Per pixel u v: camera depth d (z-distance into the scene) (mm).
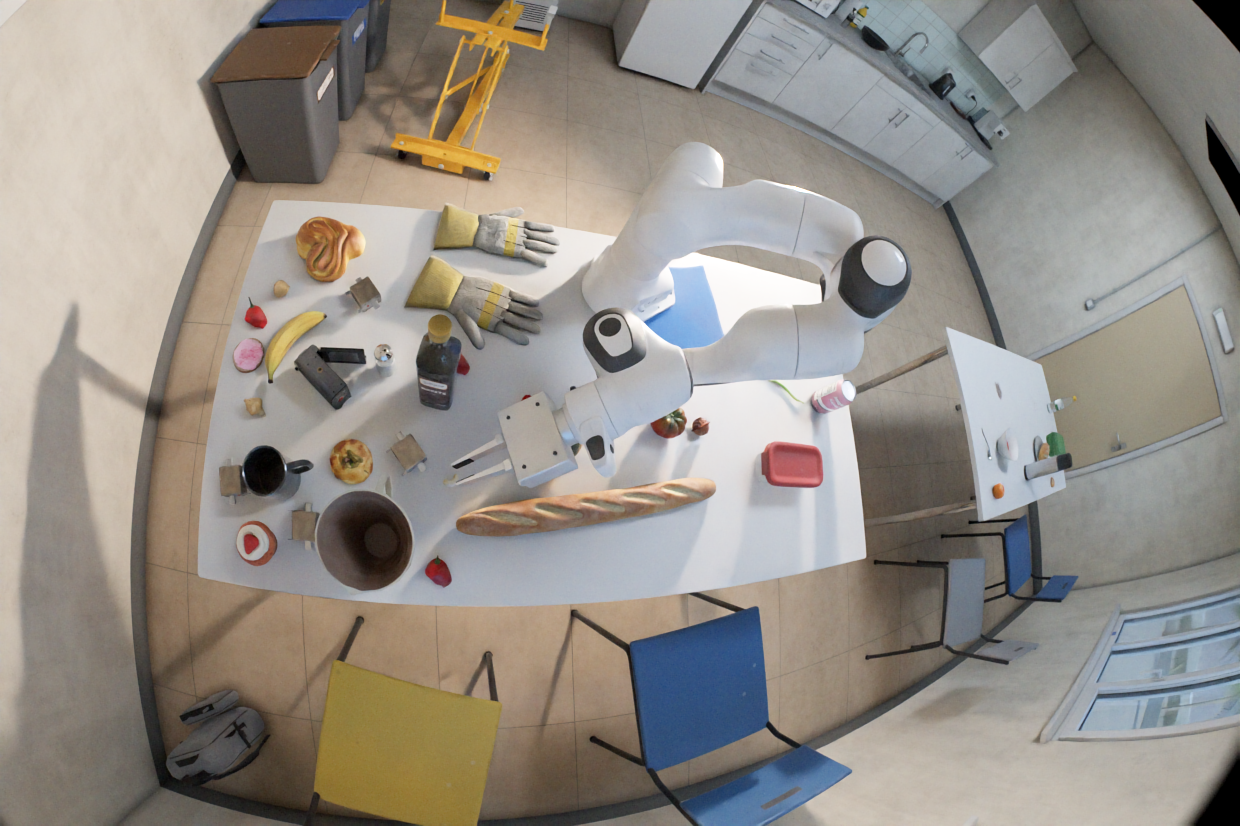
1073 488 2301
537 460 625
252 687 991
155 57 682
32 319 487
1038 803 454
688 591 847
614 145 2230
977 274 3417
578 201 2017
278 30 1114
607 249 937
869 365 2341
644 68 2485
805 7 2062
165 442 1133
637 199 2140
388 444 761
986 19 1868
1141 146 1420
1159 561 1322
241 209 1478
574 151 2123
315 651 1123
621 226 2046
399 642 1230
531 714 1273
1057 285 2548
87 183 598
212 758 614
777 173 2657
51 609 460
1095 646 1112
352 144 1743
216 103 1138
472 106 1915
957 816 623
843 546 1004
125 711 621
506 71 2201
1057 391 2564
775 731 1011
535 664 1341
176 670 891
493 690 1000
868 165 3288
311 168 1531
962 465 2436
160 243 1040
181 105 922
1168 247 1386
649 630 1498
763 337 594
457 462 670
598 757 1275
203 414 1220
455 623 1311
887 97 2501
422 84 1987
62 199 517
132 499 950
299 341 759
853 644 1738
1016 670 1389
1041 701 986
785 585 1726
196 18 782
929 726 1267
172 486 1103
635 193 2150
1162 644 694
